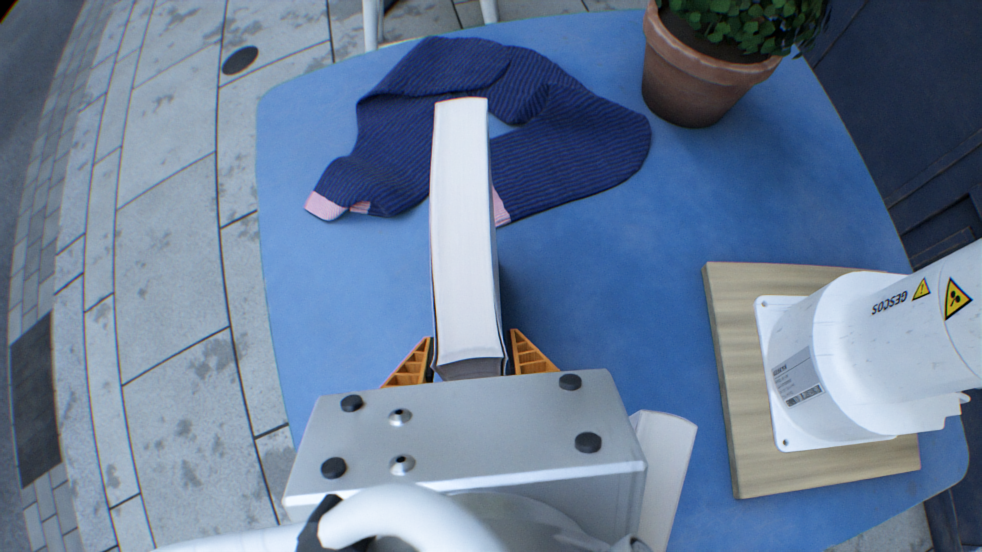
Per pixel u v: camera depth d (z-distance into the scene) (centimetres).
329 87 34.9
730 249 40.8
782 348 36.0
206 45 94.9
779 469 39.0
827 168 43.3
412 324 36.0
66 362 86.9
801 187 42.5
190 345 96.4
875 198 44.2
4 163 74.0
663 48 30.6
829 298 32.2
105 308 90.4
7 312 79.9
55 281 85.2
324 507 8.0
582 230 38.6
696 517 39.2
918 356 25.3
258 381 100.0
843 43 85.1
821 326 31.9
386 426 11.4
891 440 41.1
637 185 39.6
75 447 87.5
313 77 34.6
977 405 99.7
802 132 43.1
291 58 101.4
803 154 42.9
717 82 32.0
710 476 39.6
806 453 39.5
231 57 97.0
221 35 95.9
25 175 78.5
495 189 37.1
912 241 100.5
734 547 39.7
